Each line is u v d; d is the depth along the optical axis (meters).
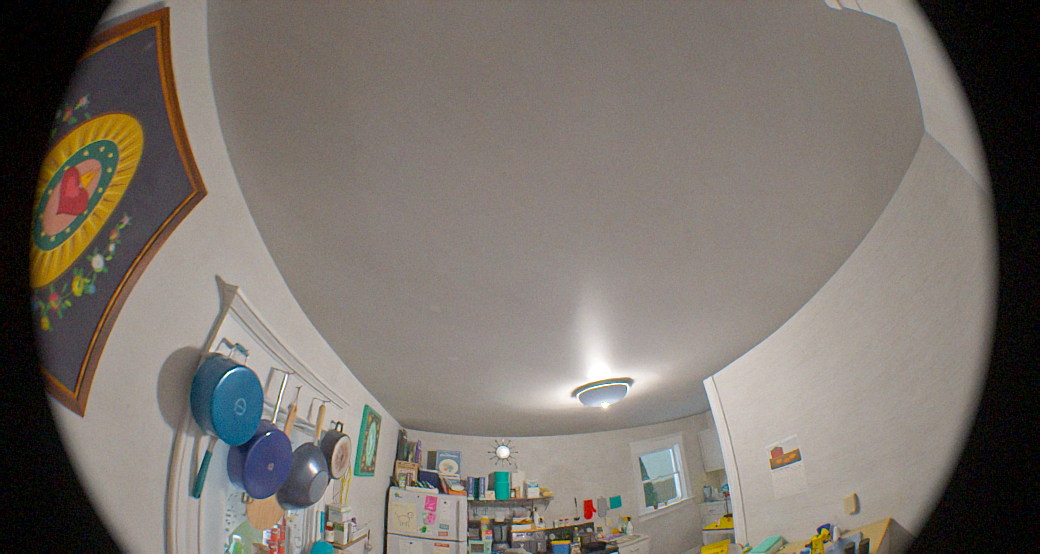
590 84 0.405
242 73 0.284
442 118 0.450
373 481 1.612
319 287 0.807
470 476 2.448
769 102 0.361
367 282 0.792
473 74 0.393
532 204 0.598
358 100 0.402
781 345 1.218
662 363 1.369
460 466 2.620
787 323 1.201
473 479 2.429
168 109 0.166
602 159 0.515
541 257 0.721
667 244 0.688
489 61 0.377
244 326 0.536
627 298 0.870
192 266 0.348
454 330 0.997
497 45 0.356
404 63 0.365
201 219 0.365
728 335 1.203
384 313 0.916
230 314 0.479
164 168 0.209
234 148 0.405
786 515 0.639
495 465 2.866
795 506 0.618
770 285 0.877
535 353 1.146
